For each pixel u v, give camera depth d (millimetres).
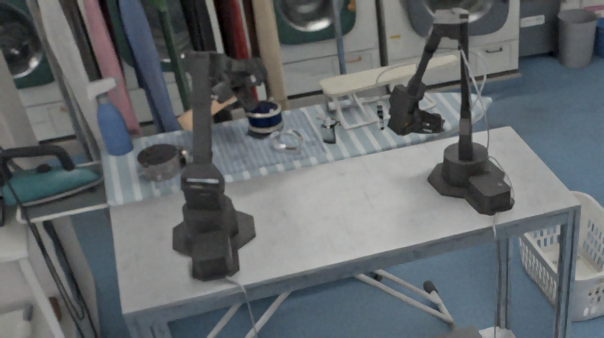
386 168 2286
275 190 2198
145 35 2417
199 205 1970
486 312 3264
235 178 2304
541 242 3527
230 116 2710
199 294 1859
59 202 2262
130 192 2247
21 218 2201
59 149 2223
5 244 2233
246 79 2158
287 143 2451
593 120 4517
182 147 2432
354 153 2412
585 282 3039
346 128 2512
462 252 3574
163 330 2392
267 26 2547
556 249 3579
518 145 2387
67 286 2788
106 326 3196
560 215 2147
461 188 2189
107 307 3286
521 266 3497
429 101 2673
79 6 3713
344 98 3041
